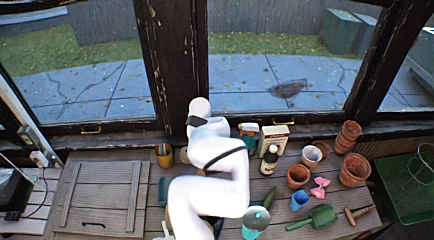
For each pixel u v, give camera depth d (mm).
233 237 916
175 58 883
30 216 966
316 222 946
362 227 911
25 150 1135
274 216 980
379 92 1075
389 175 1572
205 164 544
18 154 1223
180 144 1186
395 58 907
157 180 1101
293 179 1101
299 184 995
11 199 976
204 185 481
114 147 1167
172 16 752
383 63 933
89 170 1101
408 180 1565
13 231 903
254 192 1063
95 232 881
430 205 1396
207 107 803
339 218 954
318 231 919
